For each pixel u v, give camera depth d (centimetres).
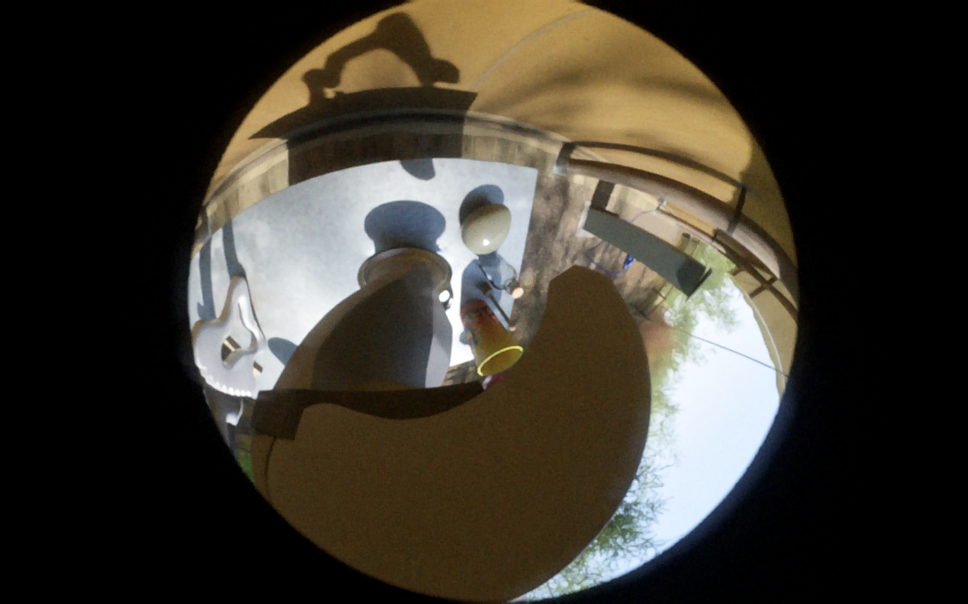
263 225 8.5
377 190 14.9
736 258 89.0
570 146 86.5
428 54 13.3
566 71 17.6
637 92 14.9
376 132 46.1
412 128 52.3
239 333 10.0
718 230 102.6
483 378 258.9
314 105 14.9
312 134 29.5
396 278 6.4
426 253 21.2
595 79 17.2
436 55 14.1
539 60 15.7
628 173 55.5
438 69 19.8
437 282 18.5
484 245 19.9
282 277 13.2
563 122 52.2
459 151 69.0
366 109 32.5
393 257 19.6
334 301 19.7
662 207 197.1
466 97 38.0
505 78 25.2
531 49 12.5
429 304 9.0
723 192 28.8
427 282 9.0
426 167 15.9
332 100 17.8
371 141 47.9
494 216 18.8
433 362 9.2
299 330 18.3
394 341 6.5
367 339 5.1
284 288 14.0
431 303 9.3
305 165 36.9
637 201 155.6
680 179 54.1
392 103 33.9
